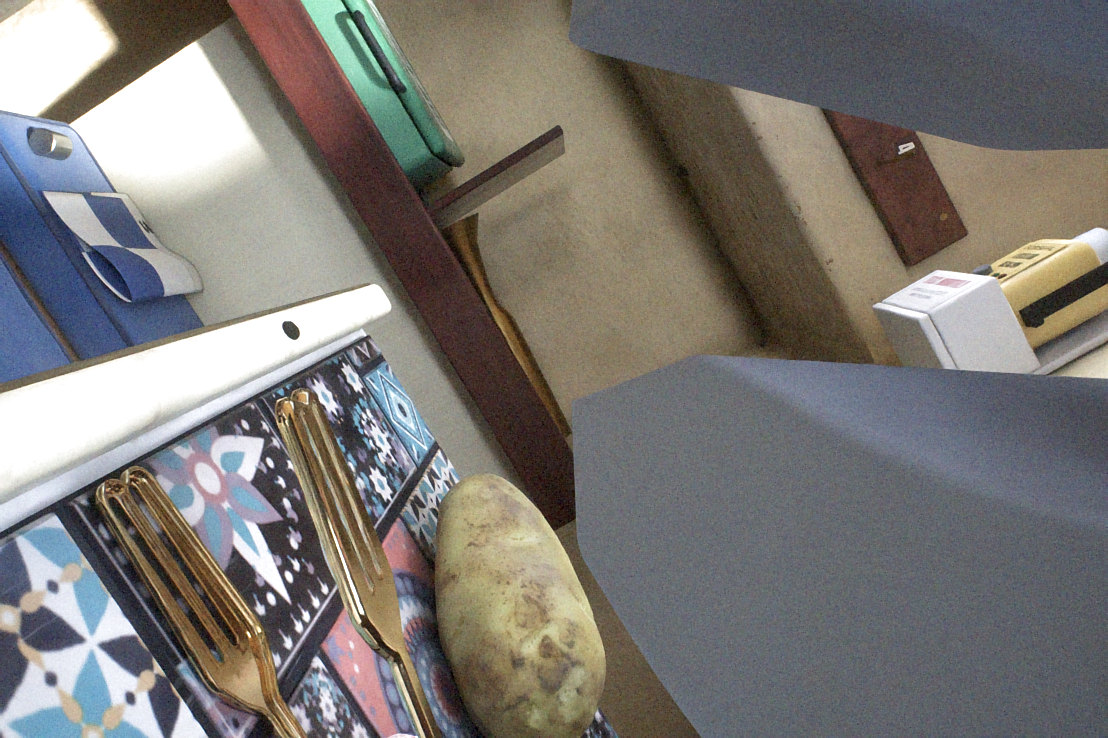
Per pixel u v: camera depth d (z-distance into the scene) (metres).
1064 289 0.701
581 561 1.298
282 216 1.065
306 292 1.079
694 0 0.058
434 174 1.096
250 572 0.207
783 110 0.880
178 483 0.199
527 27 1.288
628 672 1.288
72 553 0.157
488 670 0.261
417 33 1.287
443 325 0.982
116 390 0.169
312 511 0.165
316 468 0.167
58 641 0.144
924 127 0.093
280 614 0.209
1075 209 0.854
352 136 0.952
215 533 0.202
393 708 0.236
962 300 0.694
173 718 0.159
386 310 0.398
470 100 1.295
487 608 0.272
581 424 0.065
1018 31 0.060
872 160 0.862
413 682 0.180
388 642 0.174
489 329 0.981
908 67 0.069
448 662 0.279
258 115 1.047
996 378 0.052
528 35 1.289
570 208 1.306
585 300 1.314
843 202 0.890
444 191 1.293
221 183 1.061
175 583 0.178
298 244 1.070
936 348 0.701
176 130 1.052
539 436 1.000
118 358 0.181
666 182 1.301
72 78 1.183
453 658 0.275
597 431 0.061
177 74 1.042
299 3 0.932
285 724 0.186
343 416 0.317
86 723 0.140
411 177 1.031
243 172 1.058
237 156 1.055
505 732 0.260
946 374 0.051
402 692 0.178
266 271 1.076
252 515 0.222
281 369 0.298
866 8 0.057
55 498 0.166
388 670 0.245
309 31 0.936
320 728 0.200
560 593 0.282
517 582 0.278
